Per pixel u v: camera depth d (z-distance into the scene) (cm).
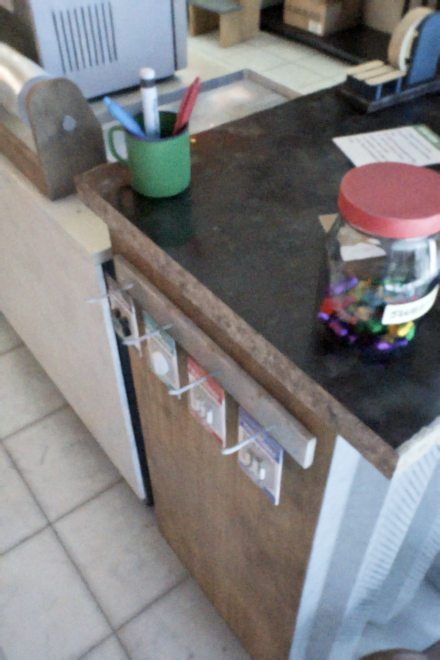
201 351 72.5
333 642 102.4
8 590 137.1
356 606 95.7
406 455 47.8
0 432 168.8
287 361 54.7
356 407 50.3
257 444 65.2
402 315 49.7
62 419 171.9
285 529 78.9
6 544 145.0
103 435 144.4
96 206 77.3
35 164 98.8
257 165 80.0
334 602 91.5
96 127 97.9
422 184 47.3
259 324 57.7
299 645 103.2
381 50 358.5
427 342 55.8
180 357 82.6
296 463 67.5
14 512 151.0
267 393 65.0
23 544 144.9
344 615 93.9
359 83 92.3
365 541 76.5
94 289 97.1
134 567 140.5
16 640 129.4
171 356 75.1
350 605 91.9
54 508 151.7
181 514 121.2
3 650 128.1
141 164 71.4
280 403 64.2
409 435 48.2
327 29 376.0
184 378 84.9
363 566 81.6
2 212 126.7
